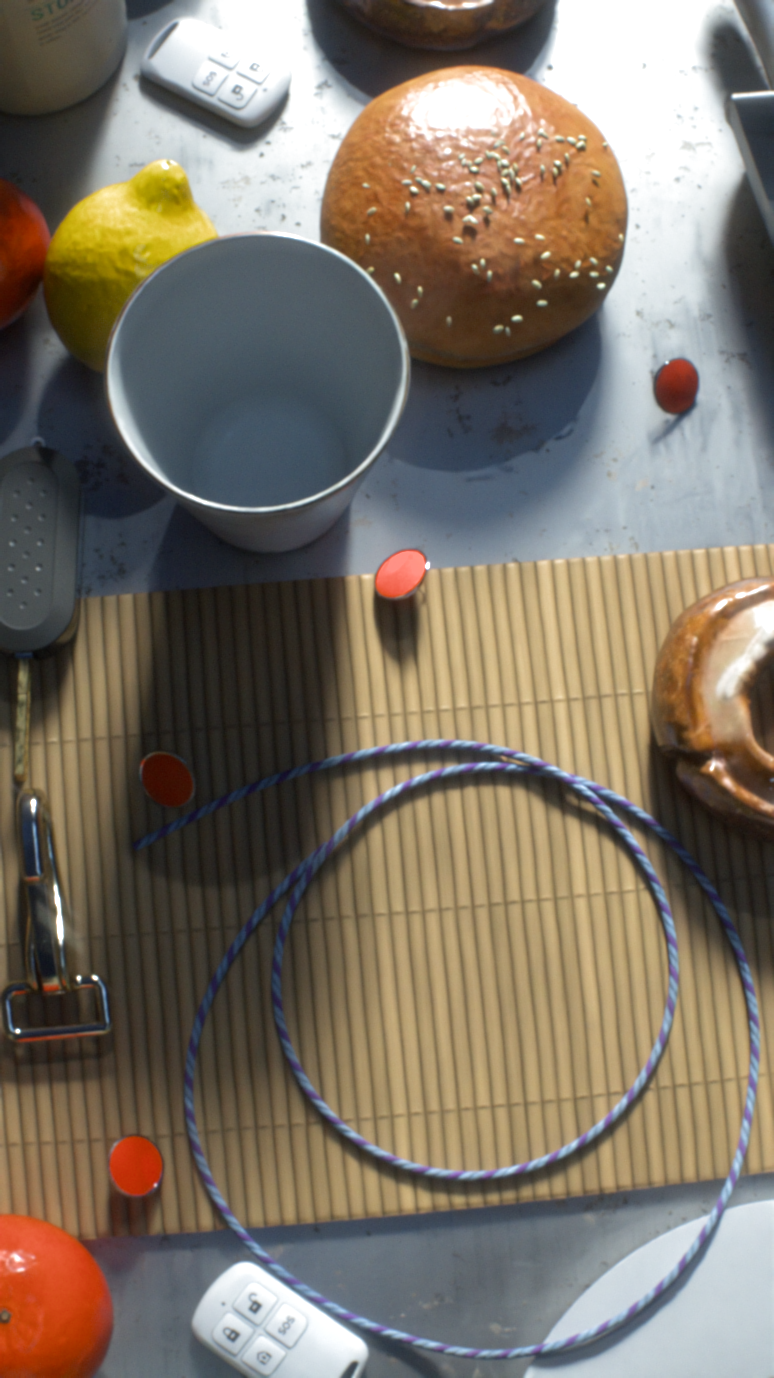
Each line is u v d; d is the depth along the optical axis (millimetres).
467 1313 483
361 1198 485
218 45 552
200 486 520
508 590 523
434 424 536
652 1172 490
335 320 469
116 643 515
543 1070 494
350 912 502
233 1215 483
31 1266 439
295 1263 484
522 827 509
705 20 571
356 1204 485
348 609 520
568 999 499
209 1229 482
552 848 508
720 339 546
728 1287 470
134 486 529
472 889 504
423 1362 479
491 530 530
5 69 518
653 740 515
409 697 515
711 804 493
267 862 504
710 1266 471
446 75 512
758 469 537
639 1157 490
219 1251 484
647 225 553
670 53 567
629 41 568
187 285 451
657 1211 491
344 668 516
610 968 501
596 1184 488
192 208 489
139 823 505
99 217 481
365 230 500
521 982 499
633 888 506
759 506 535
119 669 514
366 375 474
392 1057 494
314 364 499
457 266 495
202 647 516
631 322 546
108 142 552
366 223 500
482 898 504
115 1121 487
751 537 533
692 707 488
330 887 503
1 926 497
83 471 529
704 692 491
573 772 512
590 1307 468
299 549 527
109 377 431
